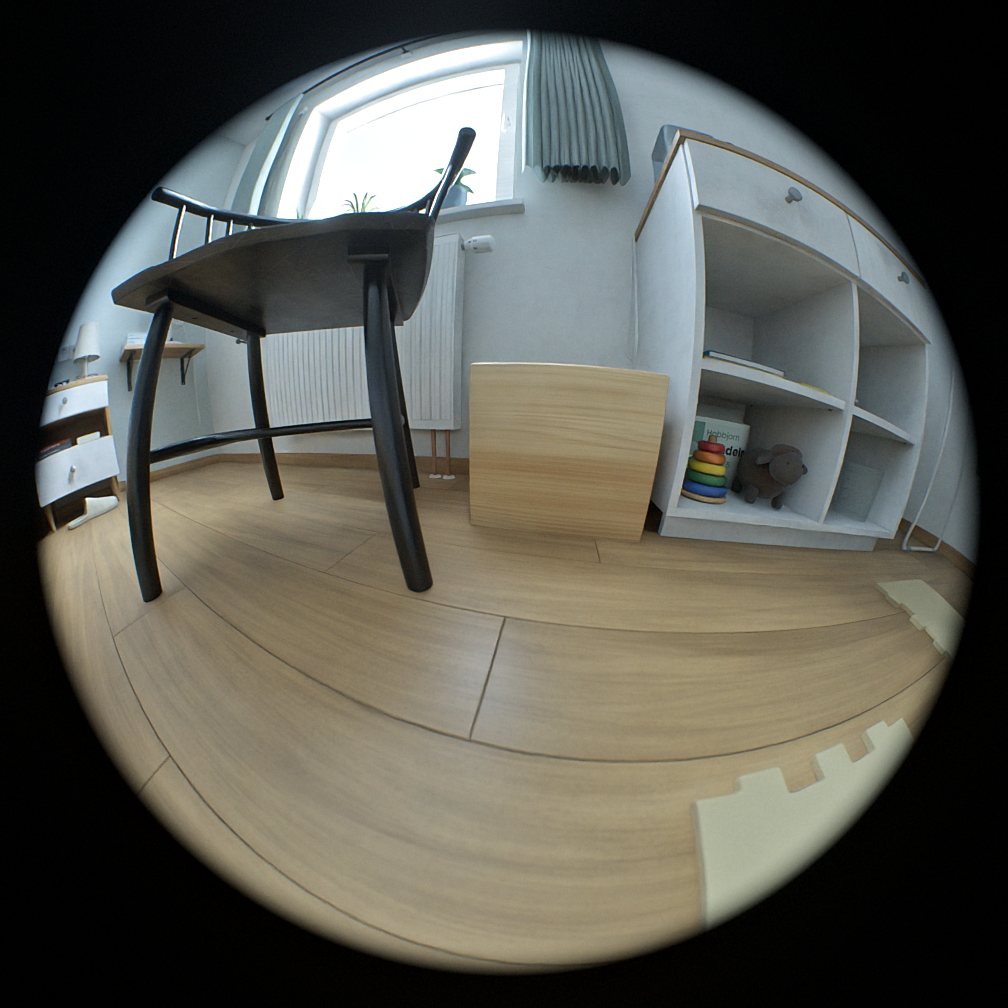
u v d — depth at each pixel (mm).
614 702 176
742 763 103
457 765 130
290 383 789
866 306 188
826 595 251
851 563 318
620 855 70
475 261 622
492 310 673
